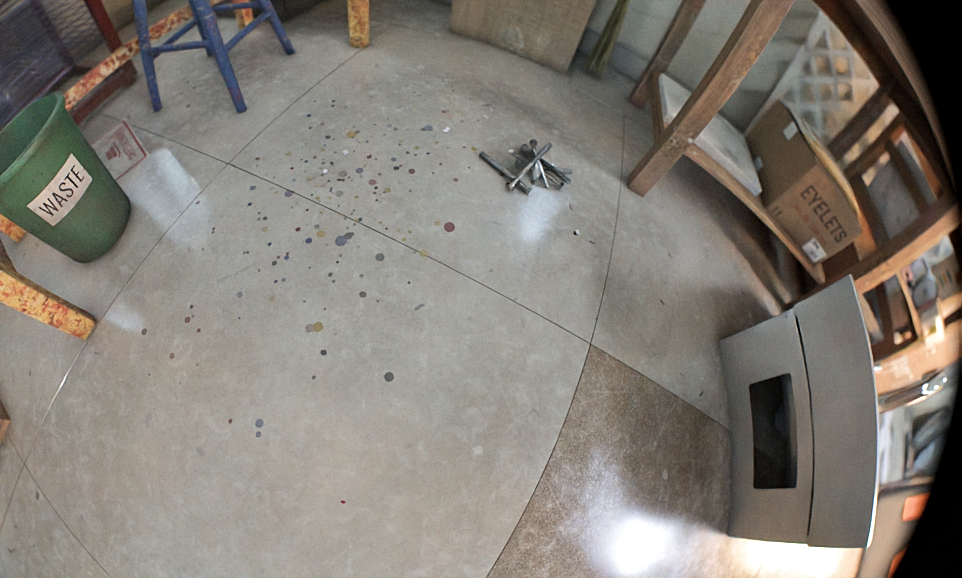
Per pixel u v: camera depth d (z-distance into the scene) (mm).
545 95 764
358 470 430
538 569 356
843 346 169
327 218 592
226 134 696
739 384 407
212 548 375
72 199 434
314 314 521
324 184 624
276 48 864
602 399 457
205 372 484
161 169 662
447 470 427
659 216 605
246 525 393
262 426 453
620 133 718
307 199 610
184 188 633
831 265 385
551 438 438
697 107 382
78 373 475
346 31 900
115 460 419
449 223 584
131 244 581
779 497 229
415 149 661
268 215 598
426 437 447
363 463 433
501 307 523
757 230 608
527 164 597
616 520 374
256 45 883
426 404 466
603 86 817
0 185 293
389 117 704
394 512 405
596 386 466
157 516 388
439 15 967
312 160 651
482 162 648
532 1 675
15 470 383
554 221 591
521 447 435
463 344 500
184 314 522
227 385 476
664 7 577
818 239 341
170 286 543
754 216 630
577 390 465
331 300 530
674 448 410
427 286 538
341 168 640
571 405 456
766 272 549
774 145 404
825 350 208
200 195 623
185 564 360
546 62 822
